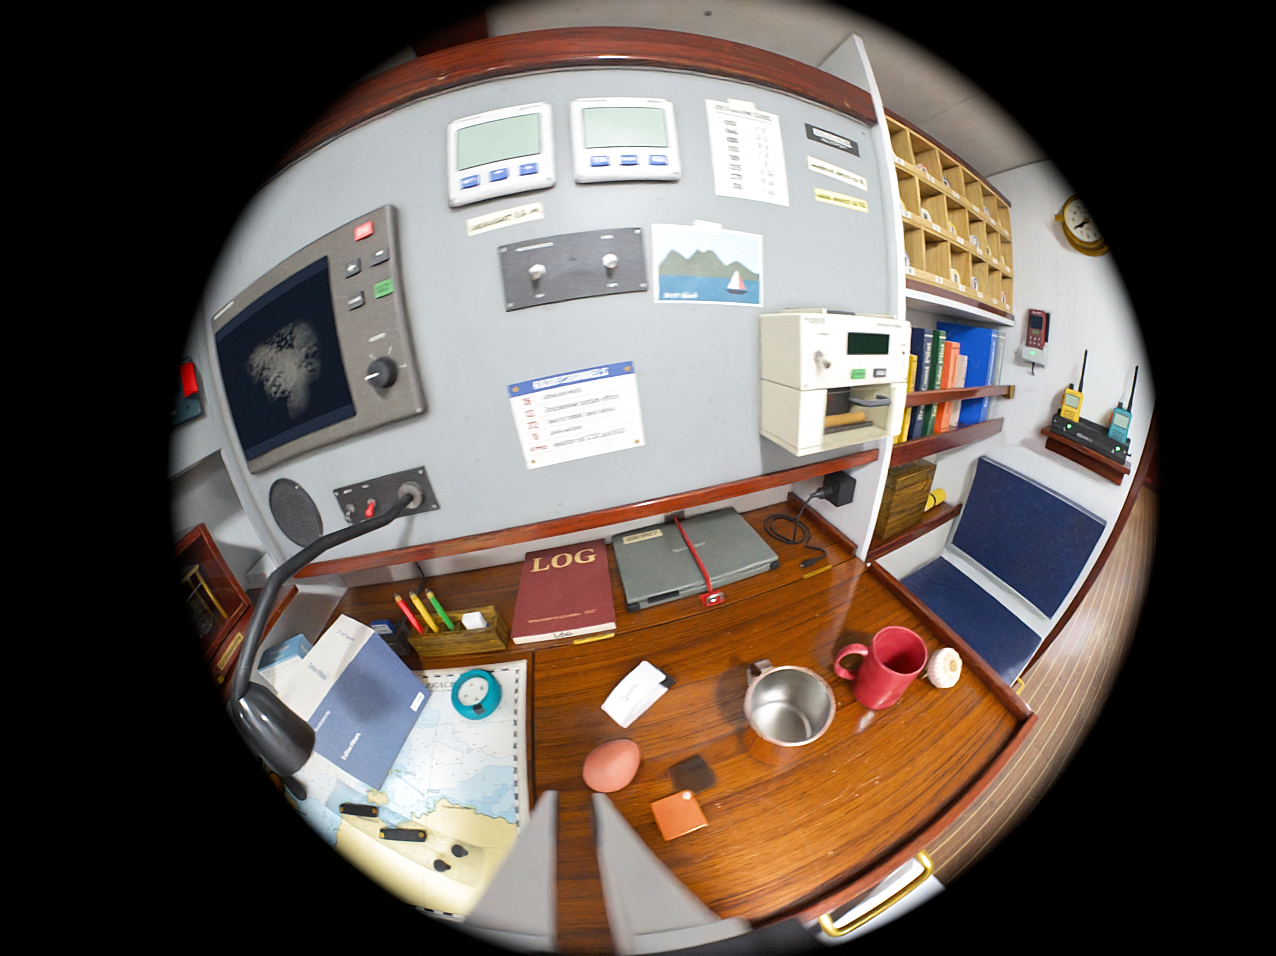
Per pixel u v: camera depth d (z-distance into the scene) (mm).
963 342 666
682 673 440
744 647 470
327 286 202
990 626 629
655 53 181
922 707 300
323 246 180
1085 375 376
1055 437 469
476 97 174
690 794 269
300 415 241
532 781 285
